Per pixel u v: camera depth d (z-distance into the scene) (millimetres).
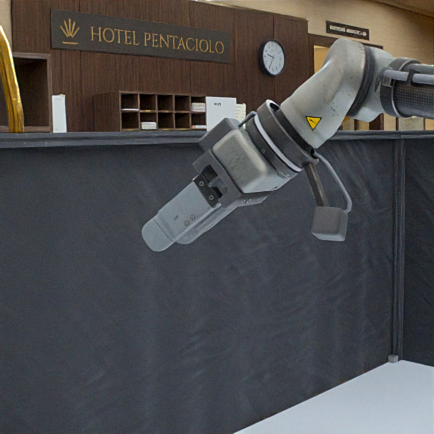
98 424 1073
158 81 4611
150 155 1114
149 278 1128
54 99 4041
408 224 1654
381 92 509
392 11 6754
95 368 1063
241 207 1270
